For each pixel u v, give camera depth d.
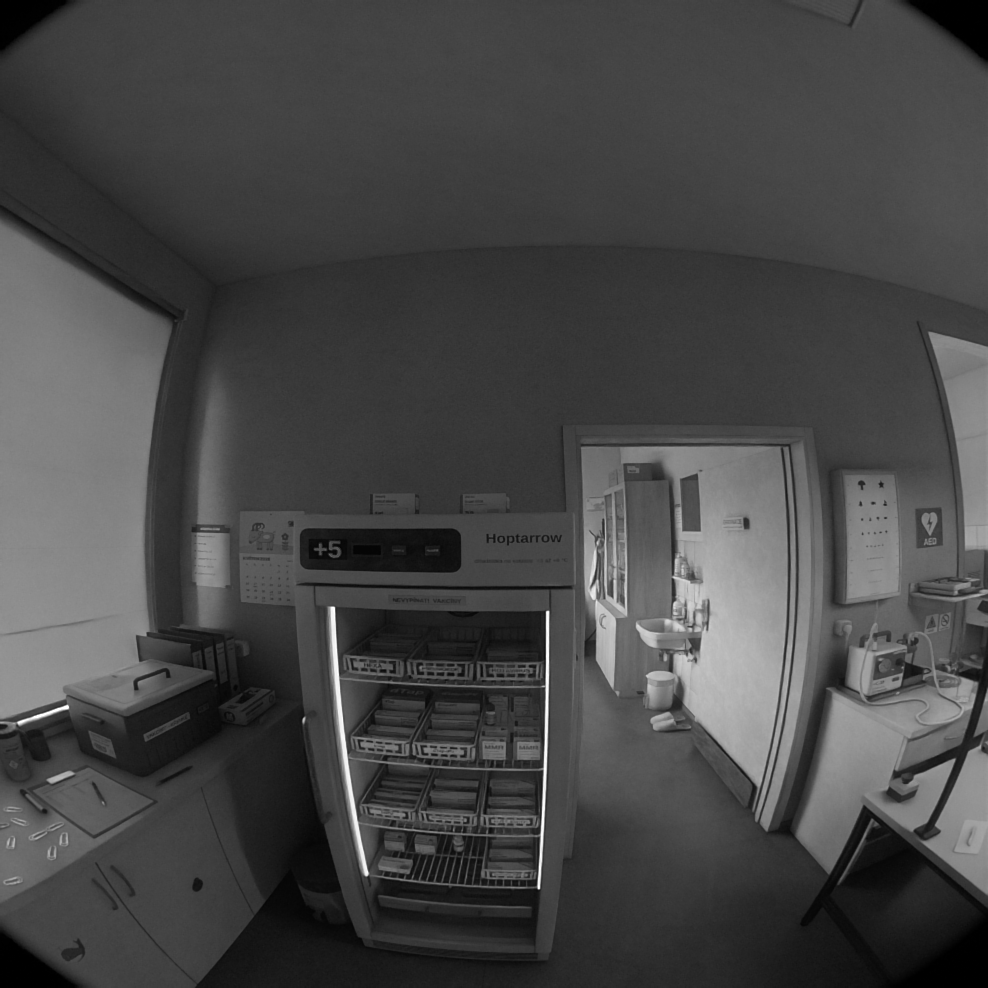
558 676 0.820
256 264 1.632
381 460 1.576
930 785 0.614
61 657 0.922
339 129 0.932
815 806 1.126
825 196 1.057
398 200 1.318
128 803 0.617
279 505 1.590
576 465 1.507
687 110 0.821
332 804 0.817
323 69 0.679
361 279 1.677
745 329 1.525
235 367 1.680
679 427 1.492
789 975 0.375
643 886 1.079
